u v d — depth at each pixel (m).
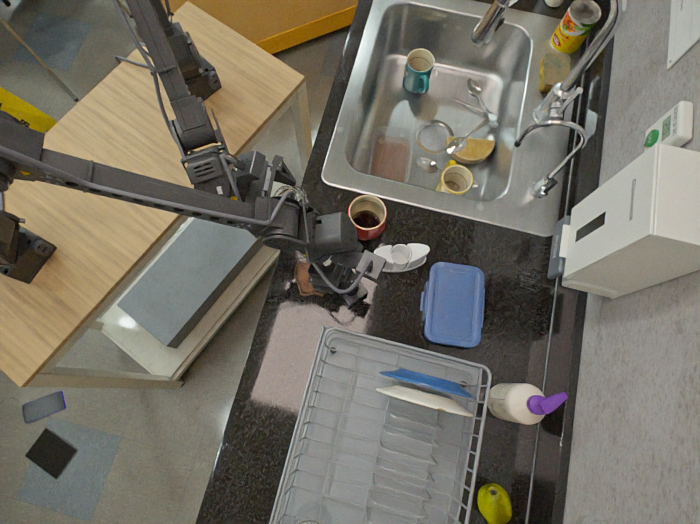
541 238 1.032
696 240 0.539
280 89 1.101
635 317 0.724
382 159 1.295
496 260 1.017
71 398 1.793
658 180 0.562
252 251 1.760
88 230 0.995
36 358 0.916
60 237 0.990
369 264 0.740
